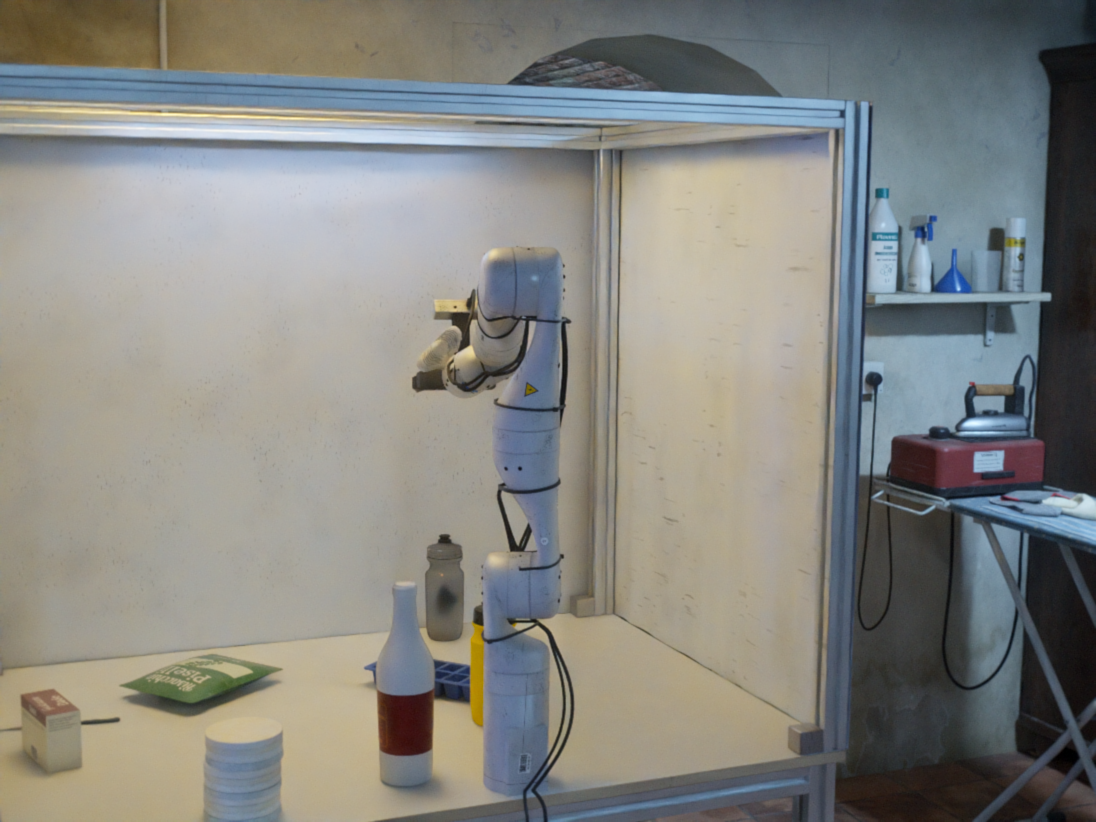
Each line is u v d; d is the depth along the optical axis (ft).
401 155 9.135
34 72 5.609
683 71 13.417
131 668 8.634
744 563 8.329
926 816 12.932
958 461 12.288
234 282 8.846
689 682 8.482
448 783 6.940
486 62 11.687
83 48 10.559
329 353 9.115
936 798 13.333
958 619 14.070
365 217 9.090
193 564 8.946
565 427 9.786
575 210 9.625
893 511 13.642
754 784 7.326
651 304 9.257
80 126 8.269
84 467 8.638
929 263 12.949
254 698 8.126
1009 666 14.370
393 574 9.435
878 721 13.867
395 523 9.400
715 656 8.681
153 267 8.646
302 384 9.066
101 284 8.549
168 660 8.797
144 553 8.826
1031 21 13.565
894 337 13.412
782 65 12.666
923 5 13.116
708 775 7.137
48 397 8.519
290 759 7.223
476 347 7.205
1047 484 13.951
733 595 8.435
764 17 12.537
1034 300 13.188
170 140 8.599
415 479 9.426
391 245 9.176
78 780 6.922
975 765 14.148
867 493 13.512
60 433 8.569
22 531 8.549
